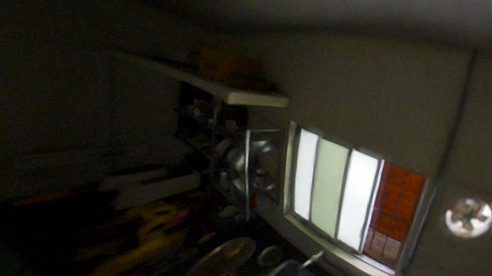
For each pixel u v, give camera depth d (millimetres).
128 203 1203
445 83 832
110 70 1301
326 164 1170
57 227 1133
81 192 1317
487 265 770
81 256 978
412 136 890
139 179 1355
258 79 1002
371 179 1087
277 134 1234
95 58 1265
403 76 897
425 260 881
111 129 1362
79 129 1308
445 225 821
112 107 1338
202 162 1657
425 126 868
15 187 1293
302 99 1129
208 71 1002
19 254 1047
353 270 1044
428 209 839
